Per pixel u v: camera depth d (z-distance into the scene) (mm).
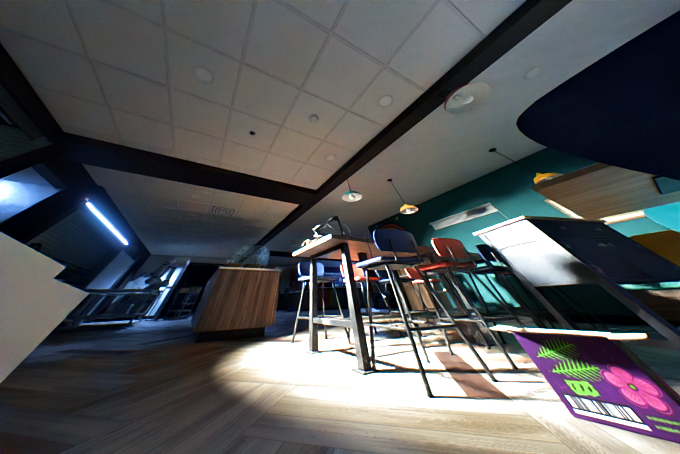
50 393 798
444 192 4601
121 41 1390
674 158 275
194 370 1027
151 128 2075
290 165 2698
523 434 478
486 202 3739
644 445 432
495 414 562
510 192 3473
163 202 3552
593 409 523
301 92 1766
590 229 1289
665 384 519
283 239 7636
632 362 517
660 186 601
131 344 1812
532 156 3422
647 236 1405
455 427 511
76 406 684
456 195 4326
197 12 1264
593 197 671
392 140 2154
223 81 1659
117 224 4393
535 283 1184
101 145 2159
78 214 3682
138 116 1940
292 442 475
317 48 1462
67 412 646
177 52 1461
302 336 1954
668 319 1685
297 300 8380
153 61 1509
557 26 1813
